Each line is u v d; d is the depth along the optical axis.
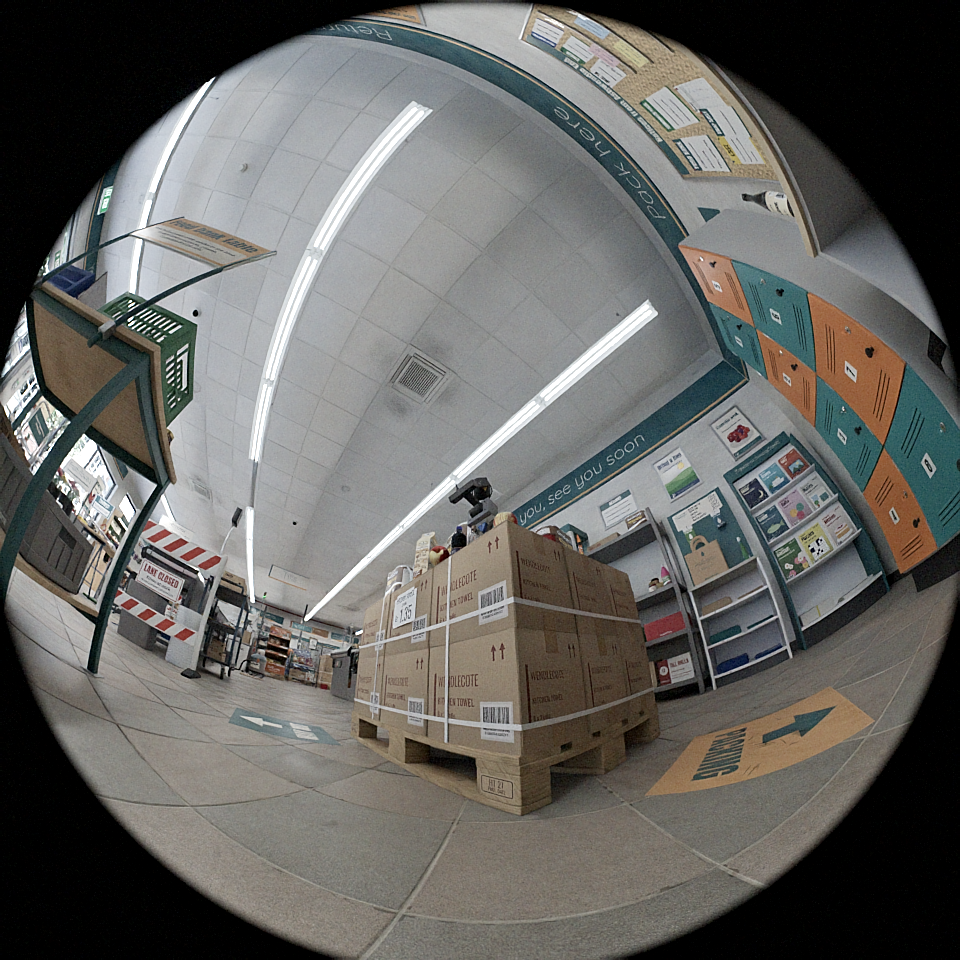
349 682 3.669
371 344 2.634
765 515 1.526
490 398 3.228
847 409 0.421
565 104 0.566
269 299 2.046
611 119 0.532
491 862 0.162
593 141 0.846
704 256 0.756
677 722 0.793
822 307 0.307
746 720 0.437
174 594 1.205
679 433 2.616
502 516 0.875
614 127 0.593
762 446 1.784
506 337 2.648
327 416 3.298
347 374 2.879
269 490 4.378
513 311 2.437
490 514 1.036
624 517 2.834
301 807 0.233
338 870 0.097
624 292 2.187
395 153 1.174
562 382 2.740
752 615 1.416
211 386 2.671
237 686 1.522
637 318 2.142
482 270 2.116
